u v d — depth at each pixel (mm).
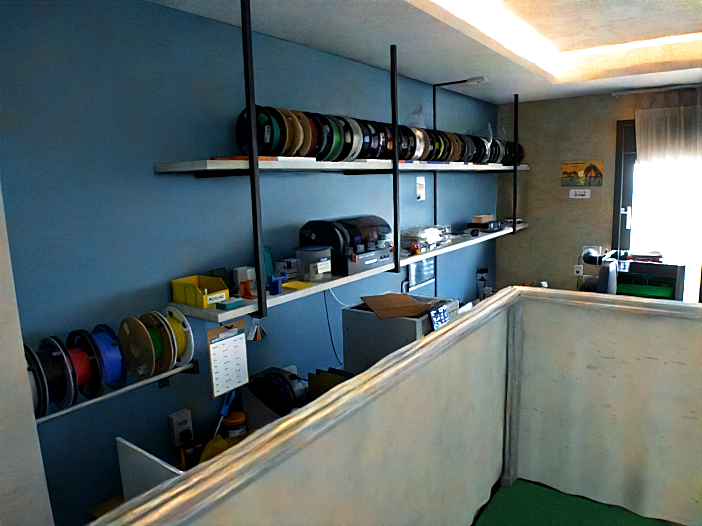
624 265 3183
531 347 1348
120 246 1563
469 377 1145
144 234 1628
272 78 2047
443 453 1056
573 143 3856
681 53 2949
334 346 2531
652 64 2921
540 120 3978
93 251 1492
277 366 2196
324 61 2309
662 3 2264
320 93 2303
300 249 1979
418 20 1883
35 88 1322
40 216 1360
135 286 1615
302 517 673
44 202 1366
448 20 1945
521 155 4000
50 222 1384
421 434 955
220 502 502
